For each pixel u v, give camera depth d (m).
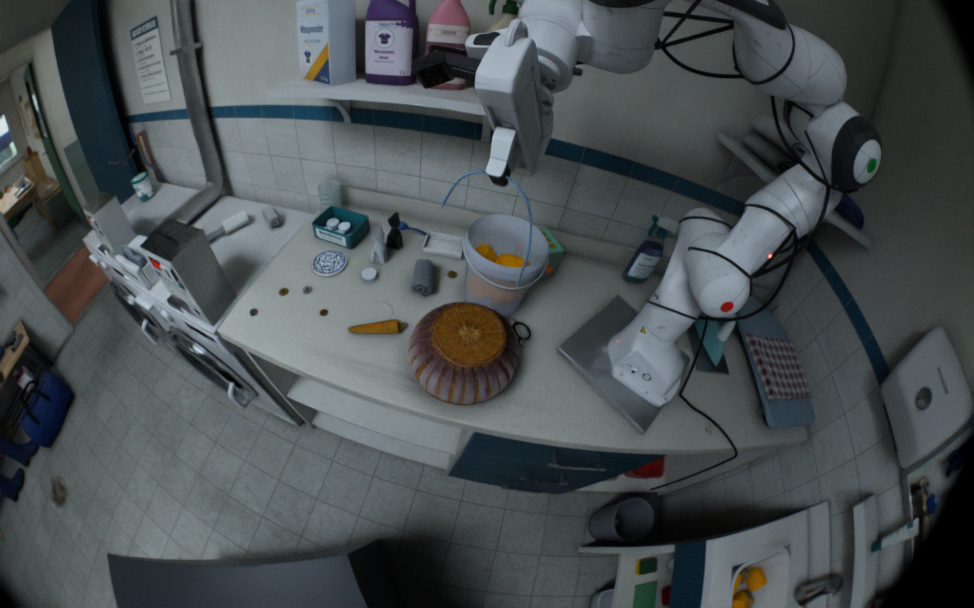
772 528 0.293
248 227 1.014
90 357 1.161
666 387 0.550
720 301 0.361
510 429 0.553
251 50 0.757
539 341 0.715
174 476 0.895
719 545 0.322
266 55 0.765
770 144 0.455
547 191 0.870
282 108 0.883
